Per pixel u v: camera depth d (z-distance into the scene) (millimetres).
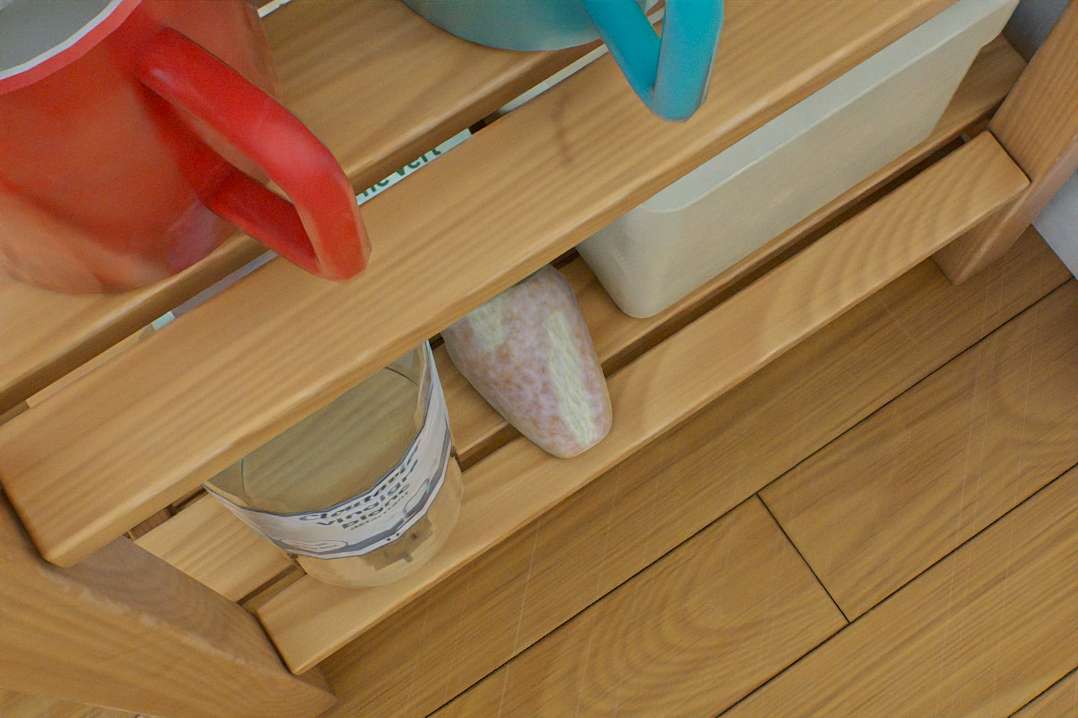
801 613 734
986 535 743
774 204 583
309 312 316
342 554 512
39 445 309
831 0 335
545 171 324
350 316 315
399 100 329
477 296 322
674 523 746
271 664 559
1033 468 752
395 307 316
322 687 683
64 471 307
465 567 741
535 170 324
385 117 328
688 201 501
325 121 328
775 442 757
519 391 590
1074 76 574
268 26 334
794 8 334
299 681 614
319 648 593
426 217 321
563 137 326
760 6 334
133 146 260
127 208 278
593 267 622
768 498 749
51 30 329
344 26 334
